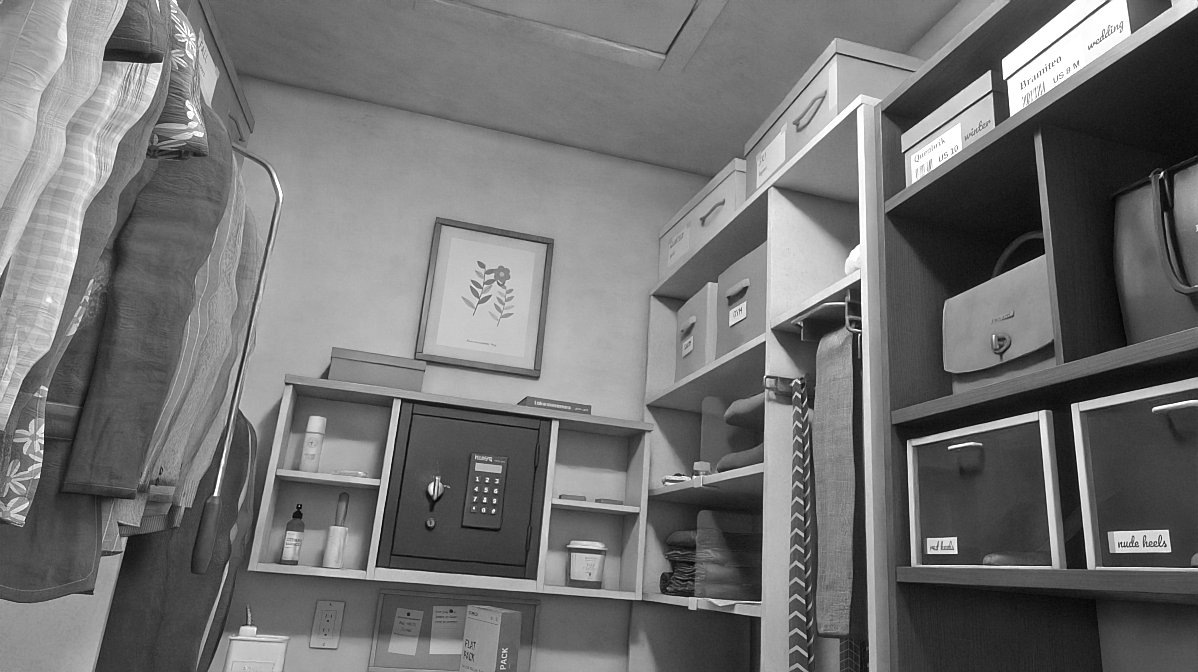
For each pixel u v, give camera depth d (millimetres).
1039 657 1201
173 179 1193
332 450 2155
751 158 1984
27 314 727
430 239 2393
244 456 1733
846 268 1459
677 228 2419
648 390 2426
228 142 1247
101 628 1526
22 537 1026
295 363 2188
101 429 1073
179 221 1181
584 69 2209
